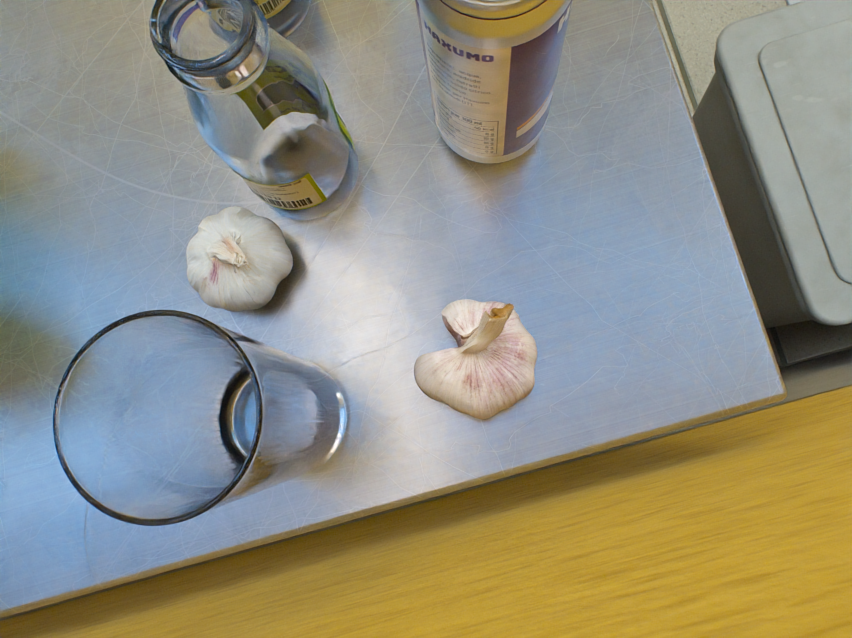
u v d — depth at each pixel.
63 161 0.394
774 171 0.781
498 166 0.377
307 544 0.506
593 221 0.370
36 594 0.366
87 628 0.393
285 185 0.321
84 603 0.533
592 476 0.437
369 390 0.367
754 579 0.163
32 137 0.397
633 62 0.379
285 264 0.353
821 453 0.298
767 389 0.354
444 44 0.261
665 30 1.265
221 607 0.335
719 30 1.257
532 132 0.343
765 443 0.372
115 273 0.384
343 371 0.369
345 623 0.232
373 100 0.386
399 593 0.255
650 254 0.366
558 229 0.371
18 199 0.393
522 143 0.349
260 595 0.338
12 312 0.385
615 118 0.376
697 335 0.359
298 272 0.377
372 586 0.282
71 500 0.371
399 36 0.389
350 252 0.377
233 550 0.363
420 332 0.369
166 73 0.396
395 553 0.350
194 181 0.387
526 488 0.472
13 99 0.400
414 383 0.366
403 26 0.390
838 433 0.338
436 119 0.353
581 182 0.373
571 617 0.172
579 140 0.376
